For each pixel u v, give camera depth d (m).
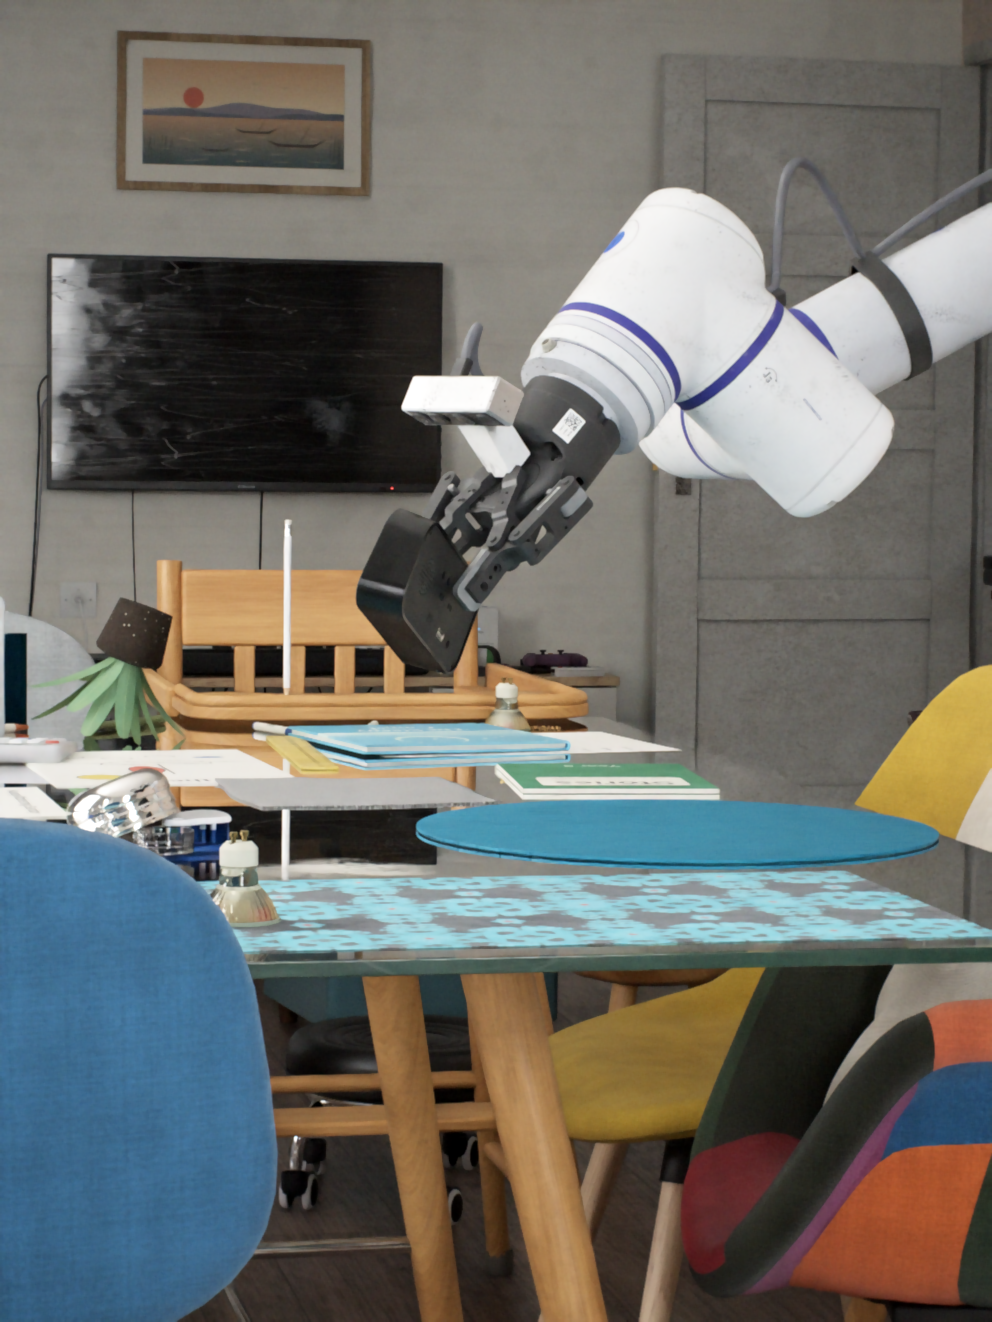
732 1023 3.277
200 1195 1.574
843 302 2.369
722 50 8.159
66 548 7.902
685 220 2.190
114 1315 1.572
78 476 7.792
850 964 1.857
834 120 8.074
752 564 8.098
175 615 3.800
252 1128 1.580
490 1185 4.022
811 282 8.087
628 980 4.892
